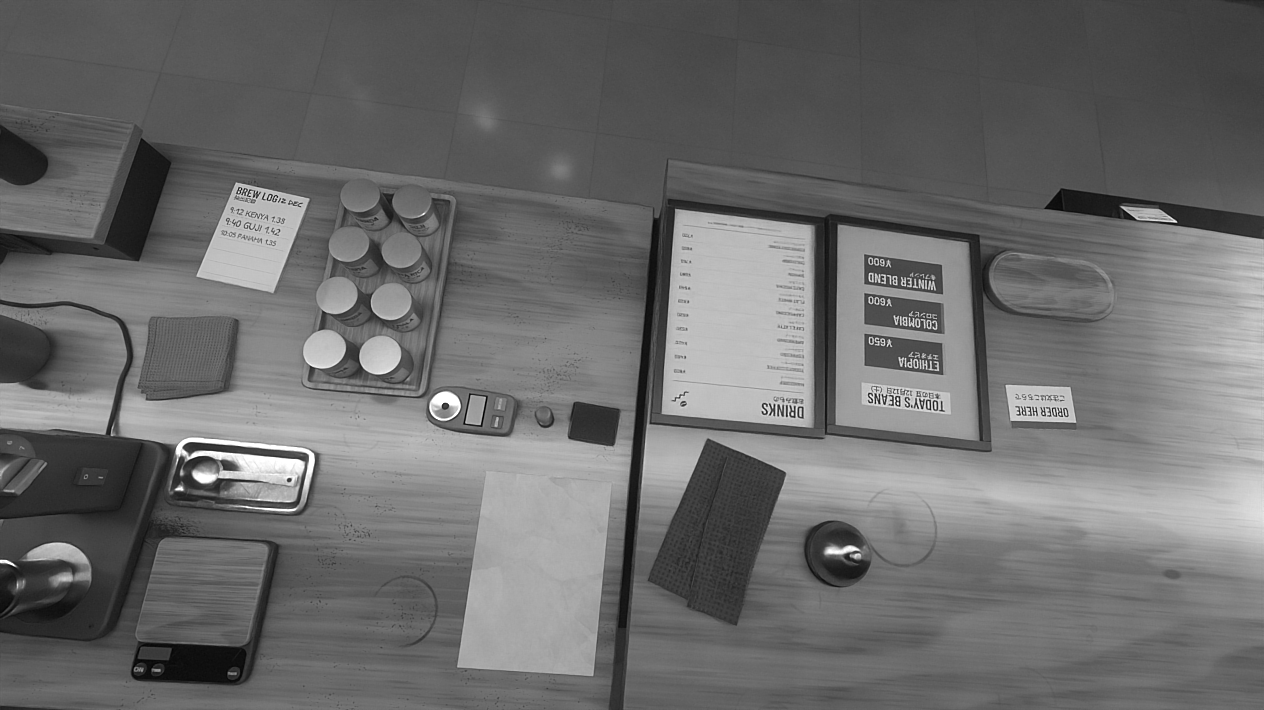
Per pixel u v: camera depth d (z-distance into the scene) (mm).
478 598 747
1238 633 788
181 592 692
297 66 1902
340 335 745
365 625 727
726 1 2145
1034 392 843
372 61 1934
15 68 1801
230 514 742
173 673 678
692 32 2096
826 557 716
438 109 1916
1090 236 921
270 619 718
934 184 2042
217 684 696
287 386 788
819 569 726
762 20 2141
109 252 781
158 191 829
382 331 813
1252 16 2404
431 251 849
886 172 2034
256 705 695
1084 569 788
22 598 619
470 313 839
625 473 806
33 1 1863
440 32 1988
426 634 731
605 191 1905
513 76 1975
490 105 1939
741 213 847
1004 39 2237
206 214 835
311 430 777
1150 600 786
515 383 821
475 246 864
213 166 853
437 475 780
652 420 759
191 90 1843
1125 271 911
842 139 2049
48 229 718
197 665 682
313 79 1896
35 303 781
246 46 1901
